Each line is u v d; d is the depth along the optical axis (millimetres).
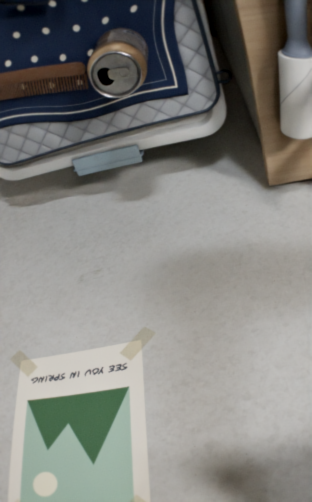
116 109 559
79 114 564
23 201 743
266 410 373
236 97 806
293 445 340
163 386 422
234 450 354
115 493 350
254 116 648
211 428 376
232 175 631
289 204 556
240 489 325
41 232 661
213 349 437
